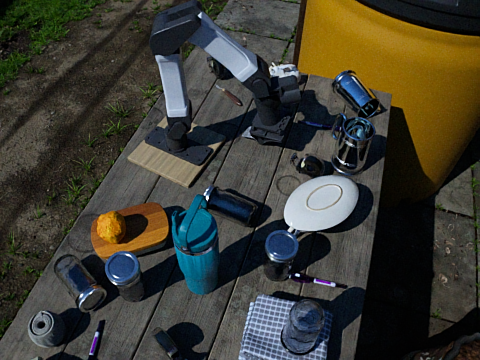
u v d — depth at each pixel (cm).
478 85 138.7
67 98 252.2
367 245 99.0
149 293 91.0
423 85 139.4
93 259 96.2
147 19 311.7
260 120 110.9
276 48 285.7
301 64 185.5
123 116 241.1
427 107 146.6
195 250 72.5
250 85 96.4
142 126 124.8
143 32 299.8
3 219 194.4
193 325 86.5
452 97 142.0
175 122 105.6
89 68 271.8
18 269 178.3
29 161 218.7
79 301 83.2
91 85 260.4
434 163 174.2
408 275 176.5
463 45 126.8
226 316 87.9
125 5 327.0
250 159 116.5
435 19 120.9
